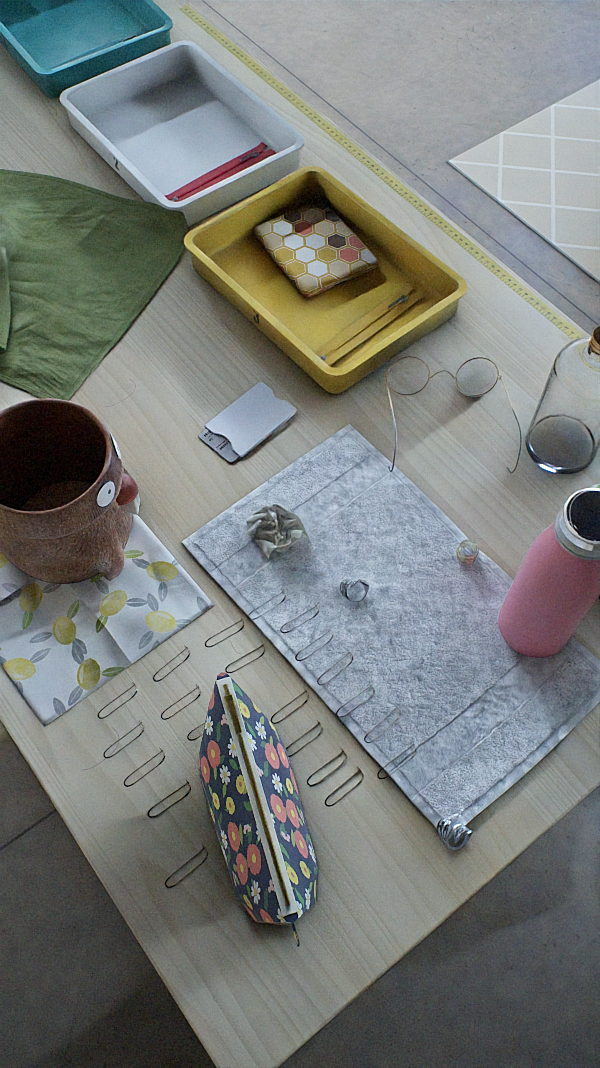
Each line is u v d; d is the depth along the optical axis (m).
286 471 0.991
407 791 0.821
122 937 1.498
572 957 1.487
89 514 0.828
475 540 0.954
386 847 0.801
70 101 1.255
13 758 1.644
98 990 1.459
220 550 0.942
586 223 2.327
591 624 0.907
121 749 0.842
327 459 0.999
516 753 0.839
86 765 0.835
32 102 1.307
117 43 1.366
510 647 0.890
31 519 0.806
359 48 2.696
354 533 0.953
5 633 0.898
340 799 0.821
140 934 0.765
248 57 1.361
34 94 1.316
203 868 0.791
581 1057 1.417
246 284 1.128
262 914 0.690
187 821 0.811
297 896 0.663
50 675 0.877
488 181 2.403
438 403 1.043
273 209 1.176
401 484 0.983
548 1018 1.443
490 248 2.288
